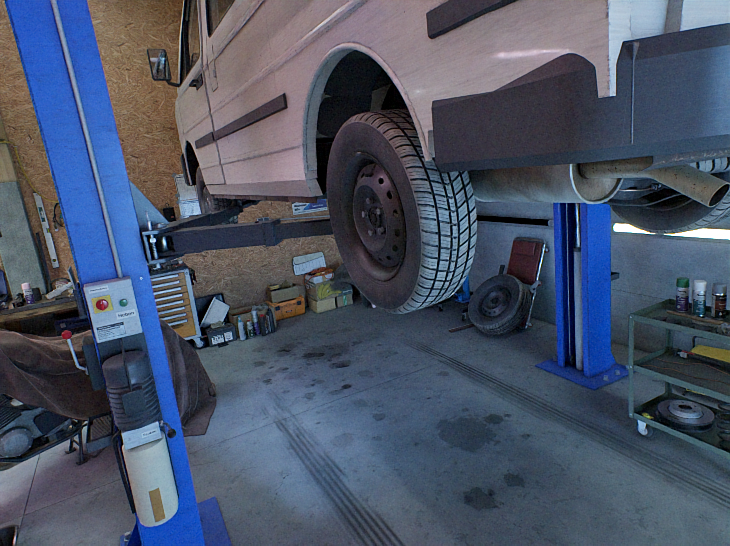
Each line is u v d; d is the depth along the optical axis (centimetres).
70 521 280.3
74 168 192.0
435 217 124.3
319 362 461.9
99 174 196.3
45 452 358.4
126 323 200.1
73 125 190.0
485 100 90.0
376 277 156.8
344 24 129.5
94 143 194.0
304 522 256.3
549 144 79.7
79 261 197.1
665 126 71.2
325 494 275.8
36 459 350.5
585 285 358.1
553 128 78.5
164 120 537.9
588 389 358.7
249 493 284.5
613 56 70.6
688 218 213.0
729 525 227.5
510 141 86.7
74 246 195.6
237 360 490.7
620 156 74.8
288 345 516.4
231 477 301.5
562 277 377.9
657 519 234.4
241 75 221.4
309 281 627.8
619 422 314.2
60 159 189.5
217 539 249.8
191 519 234.7
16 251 475.7
